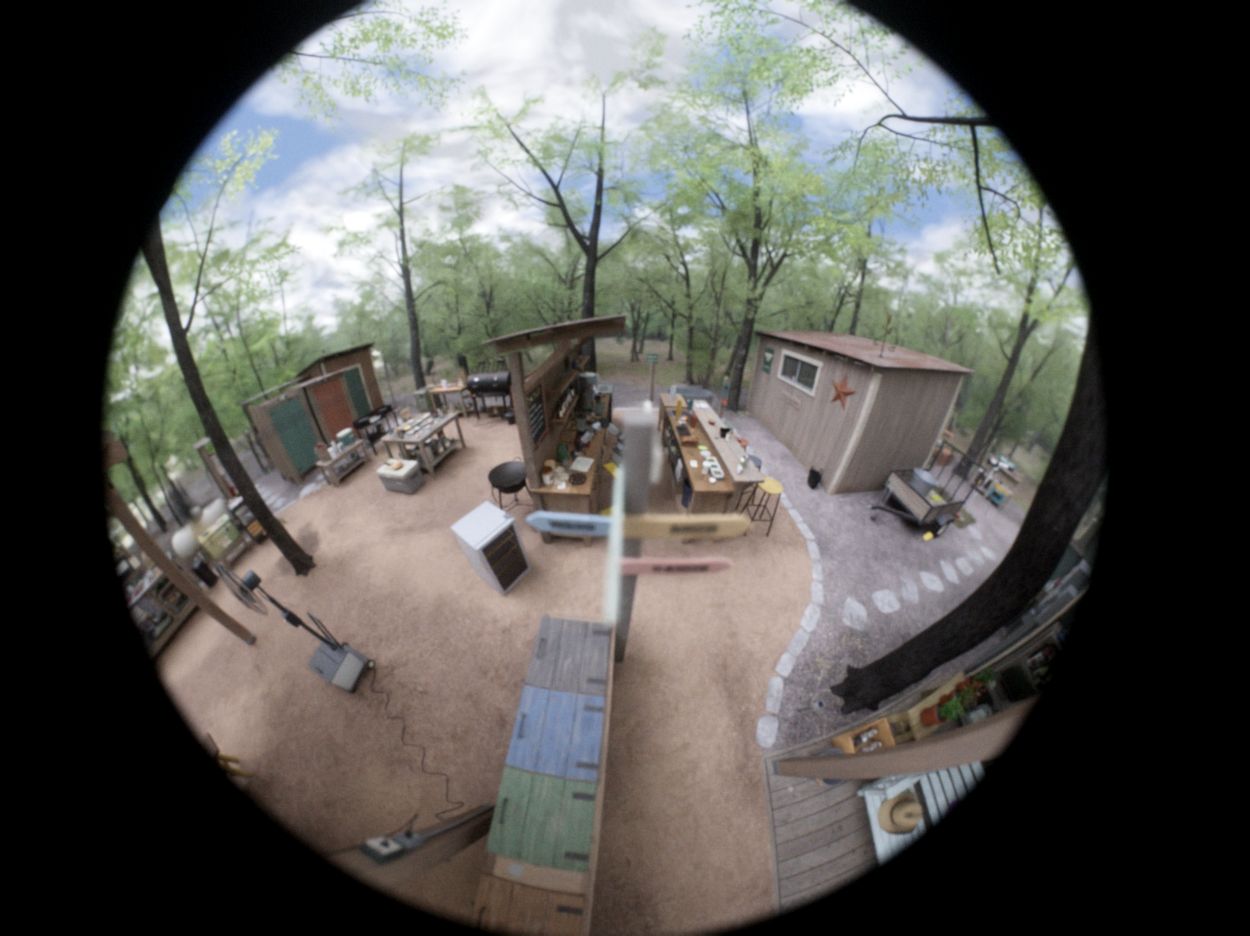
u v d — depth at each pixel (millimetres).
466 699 1347
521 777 588
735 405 6907
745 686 1435
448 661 1616
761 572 2481
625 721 1309
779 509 3383
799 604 2022
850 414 3088
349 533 2754
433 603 2124
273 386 4821
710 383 9374
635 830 540
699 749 1044
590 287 6259
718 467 2797
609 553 2903
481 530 2110
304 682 871
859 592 1918
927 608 1350
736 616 2061
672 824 555
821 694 1160
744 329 5797
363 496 3554
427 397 6449
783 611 1999
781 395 5217
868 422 2824
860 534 2667
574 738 805
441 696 1314
